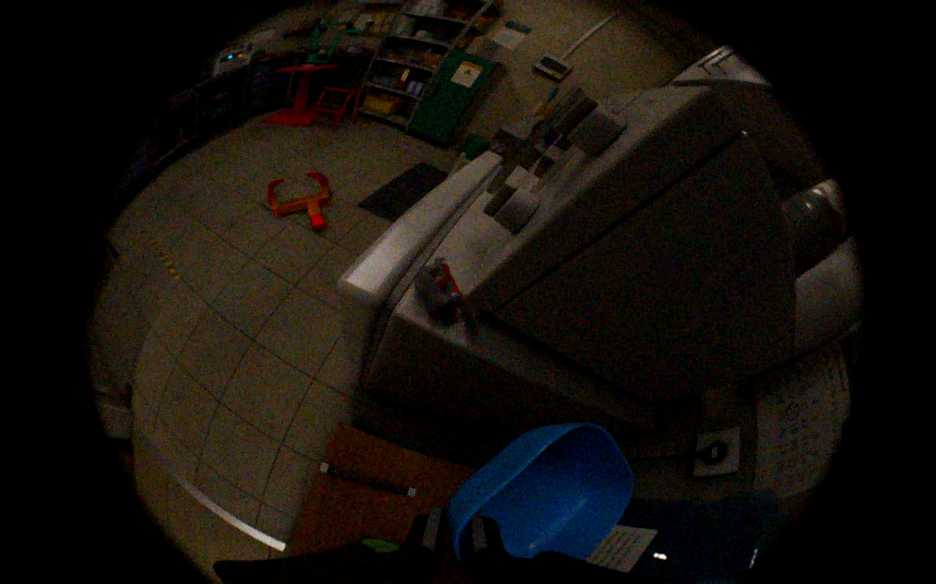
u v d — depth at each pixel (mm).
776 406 135
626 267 134
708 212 78
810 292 69
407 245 242
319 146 1279
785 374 139
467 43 966
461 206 333
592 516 100
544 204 155
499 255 190
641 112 75
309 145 1236
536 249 149
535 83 1339
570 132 108
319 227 1005
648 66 672
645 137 66
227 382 586
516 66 1199
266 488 487
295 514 491
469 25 650
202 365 534
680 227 95
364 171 1372
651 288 139
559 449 126
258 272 812
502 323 252
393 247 233
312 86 1277
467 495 80
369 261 213
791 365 132
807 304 74
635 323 174
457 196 321
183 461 282
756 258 77
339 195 1194
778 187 154
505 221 177
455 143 2185
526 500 112
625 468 100
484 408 431
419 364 303
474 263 270
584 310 183
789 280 65
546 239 140
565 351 246
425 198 290
